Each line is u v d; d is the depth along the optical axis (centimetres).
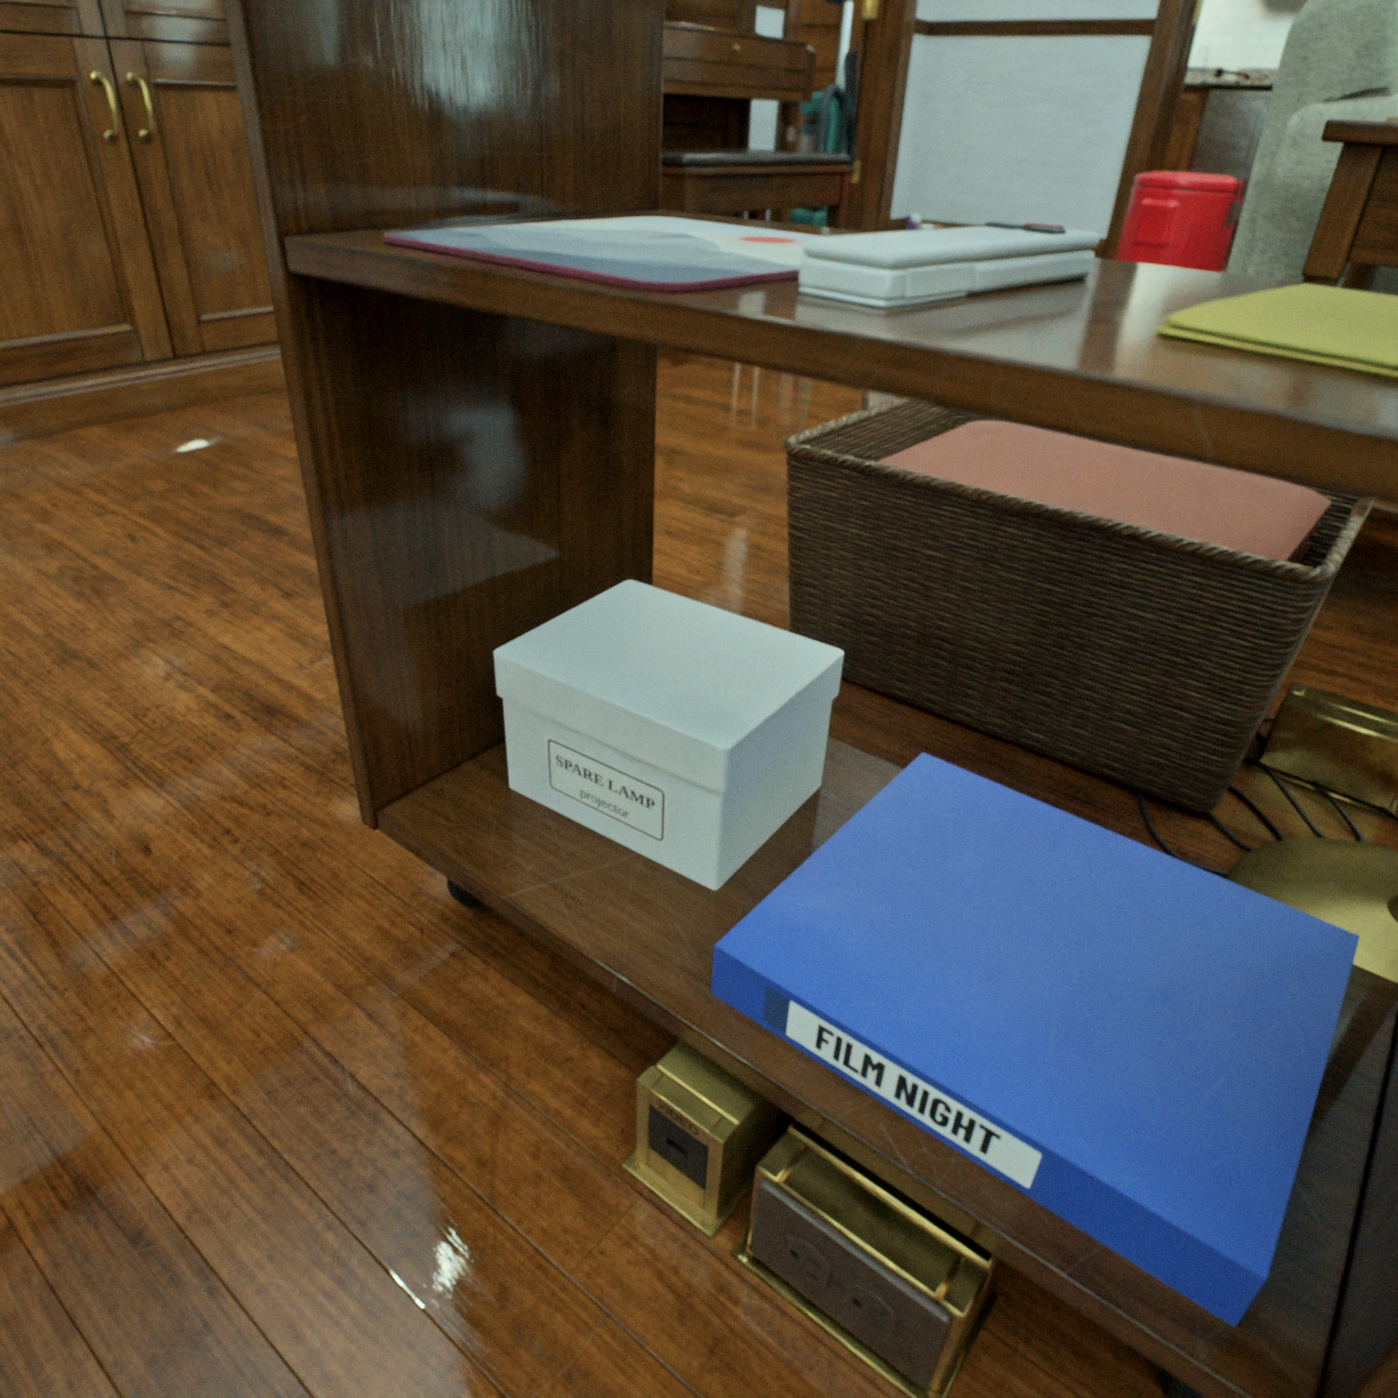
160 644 115.5
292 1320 51.8
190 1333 51.0
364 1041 67.6
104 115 175.0
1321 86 153.6
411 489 64.0
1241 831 91.5
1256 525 97.7
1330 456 25.5
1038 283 44.3
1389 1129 48.4
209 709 103.6
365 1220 56.7
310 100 50.1
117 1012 68.9
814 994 52.9
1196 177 303.5
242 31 46.7
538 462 72.3
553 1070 66.2
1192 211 304.3
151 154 183.3
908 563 100.4
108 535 143.6
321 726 101.5
